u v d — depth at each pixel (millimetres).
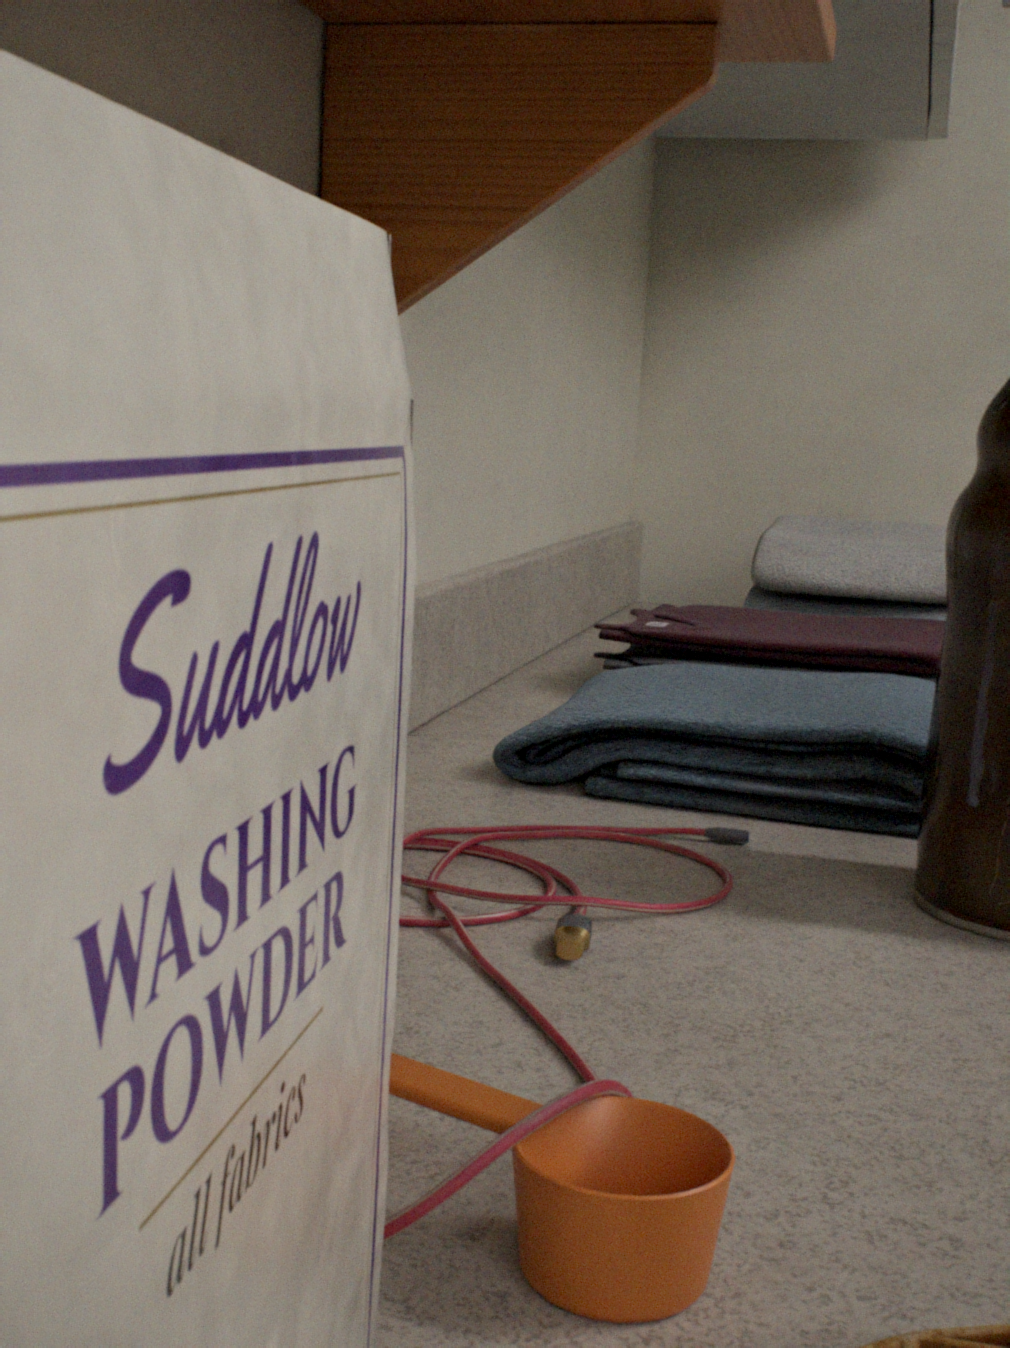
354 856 277
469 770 916
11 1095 156
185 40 669
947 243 1703
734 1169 446
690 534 1818
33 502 151
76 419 159
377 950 301
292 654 233
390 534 285
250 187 213
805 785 836
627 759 871
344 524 255
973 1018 572
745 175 1745
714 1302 378
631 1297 363
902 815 833
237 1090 223
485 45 788
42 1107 163
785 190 1737
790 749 842
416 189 808
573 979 588
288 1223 254
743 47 808
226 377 199
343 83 809
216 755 204
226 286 202
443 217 806
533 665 1307
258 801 222
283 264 225
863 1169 450
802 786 835
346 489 255
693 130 1653
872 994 590
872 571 1412
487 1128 395
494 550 1247
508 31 784
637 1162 407
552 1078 499
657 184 1770
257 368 211
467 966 595
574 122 783
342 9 777
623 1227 357
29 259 151
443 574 1116
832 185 1724
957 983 607
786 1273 392
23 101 151
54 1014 164
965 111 1679
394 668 296
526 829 785
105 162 168
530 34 782
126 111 175
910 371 1731
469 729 1033
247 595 211
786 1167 449
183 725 192
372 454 268
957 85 1678
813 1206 427
